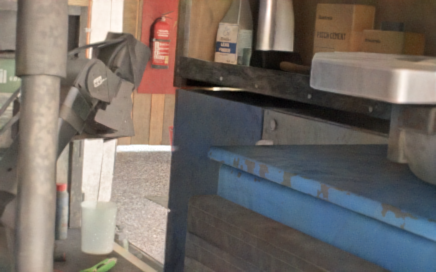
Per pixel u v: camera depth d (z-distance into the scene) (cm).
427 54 162.0
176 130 194.2
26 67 51.5
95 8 323.3
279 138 156.8
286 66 178.2
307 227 60.0
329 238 57.8
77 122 108.5
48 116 51.8
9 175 102.1
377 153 74.4
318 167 64.4
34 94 51.6
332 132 142.7
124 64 117.9
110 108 117.1
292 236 58.3
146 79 777.0
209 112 180.5
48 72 51.6
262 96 188.6
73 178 269.0
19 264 50.9
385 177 62.1
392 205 52.0
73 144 267.4
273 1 187.8
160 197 583.6
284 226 61.1
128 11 757.7
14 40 256.9
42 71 51.4
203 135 182.8
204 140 182.4
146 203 562.1
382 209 52.1
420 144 57.9
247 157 66.7
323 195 57.4
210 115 180.1
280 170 62.3
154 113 788.3
